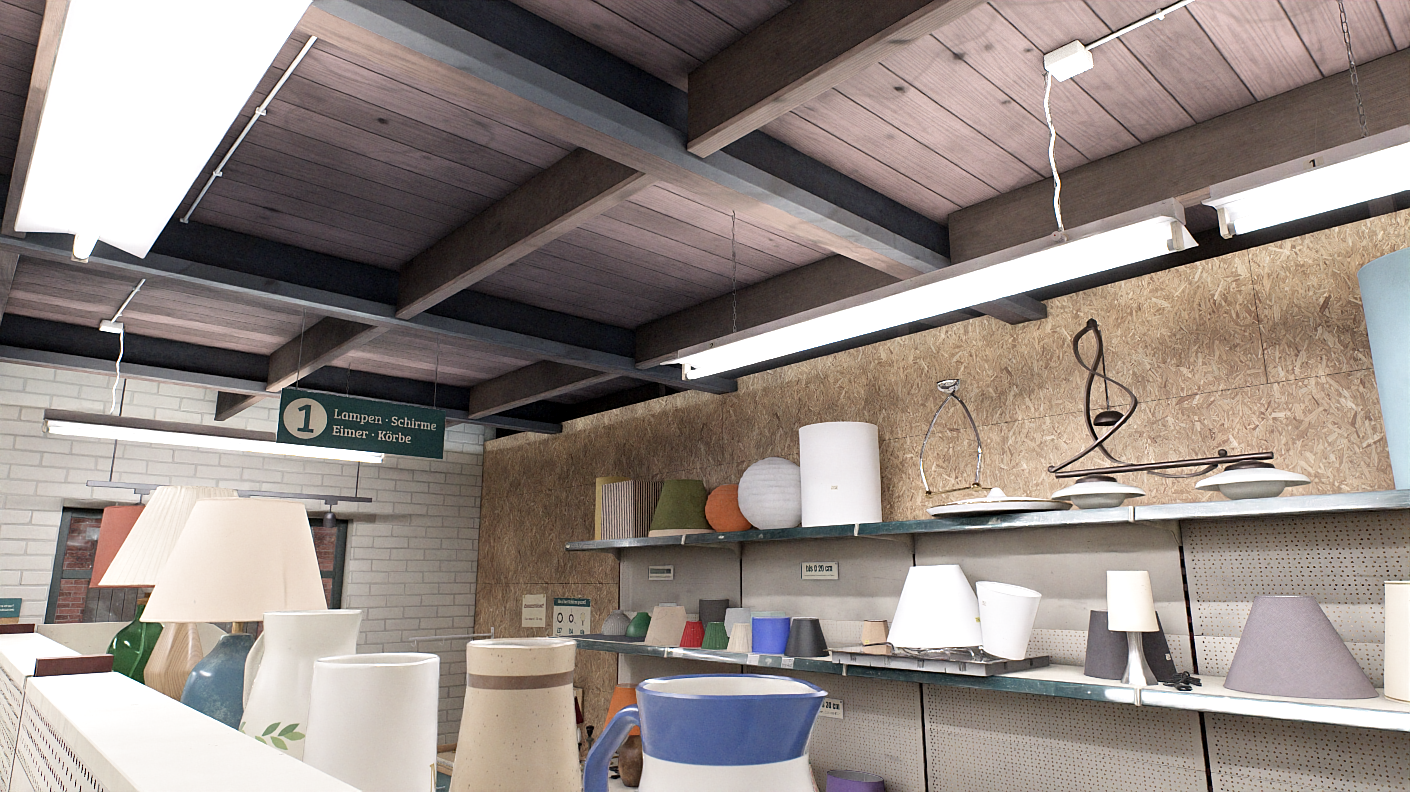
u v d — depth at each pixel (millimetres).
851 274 3024
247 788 414
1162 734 2603
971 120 2193
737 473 4305
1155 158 2279
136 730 575
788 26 1741
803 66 1690
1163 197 2248
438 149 2330
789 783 403
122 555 1379
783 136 2269
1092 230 1772
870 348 3780
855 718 3453
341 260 3113
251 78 1152
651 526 4070
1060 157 2388
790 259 3144
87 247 1639
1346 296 2485
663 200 2650
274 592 1139
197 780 431
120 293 3488
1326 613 2342
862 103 2112
